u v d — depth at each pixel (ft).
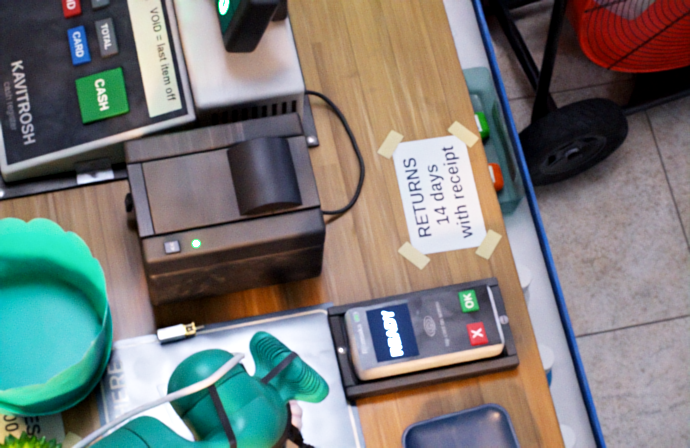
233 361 4.999
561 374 7.350
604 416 9.460
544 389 6.315
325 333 6.360
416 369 6.233
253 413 4.963
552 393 7.315
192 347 6.316
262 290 6.417
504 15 9.977
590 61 10.326
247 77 6.355
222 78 6.349
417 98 6.760
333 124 6.700
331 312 6.318
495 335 6.219
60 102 6.497
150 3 6.574
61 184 6.531
